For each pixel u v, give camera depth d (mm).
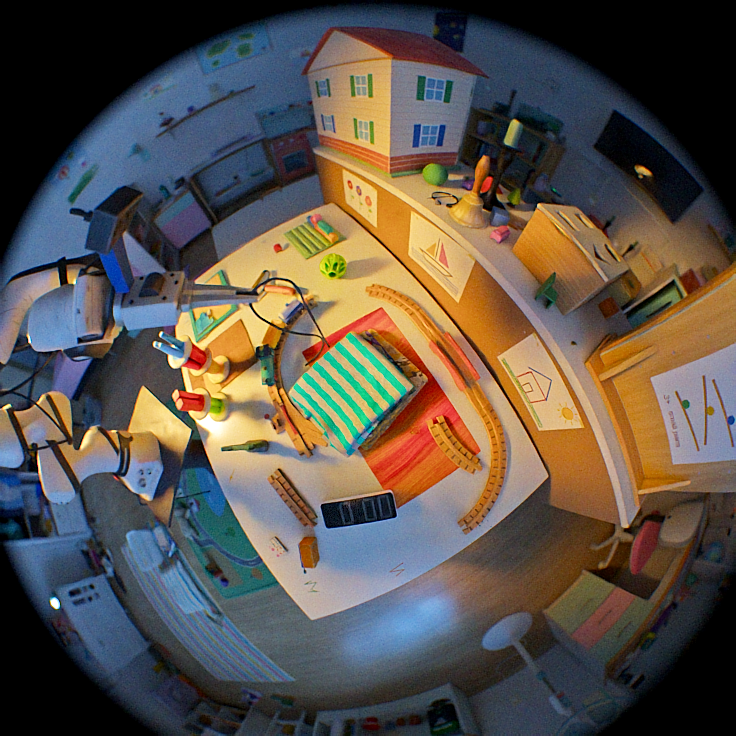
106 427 1094
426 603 892
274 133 994
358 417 465
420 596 903
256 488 477
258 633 826
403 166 372
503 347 443
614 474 261
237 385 525
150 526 947
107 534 887
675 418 146
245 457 491
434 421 501
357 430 454
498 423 489
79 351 120
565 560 889
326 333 546
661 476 186
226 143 839
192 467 631
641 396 216
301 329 550
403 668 771
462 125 258
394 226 505
